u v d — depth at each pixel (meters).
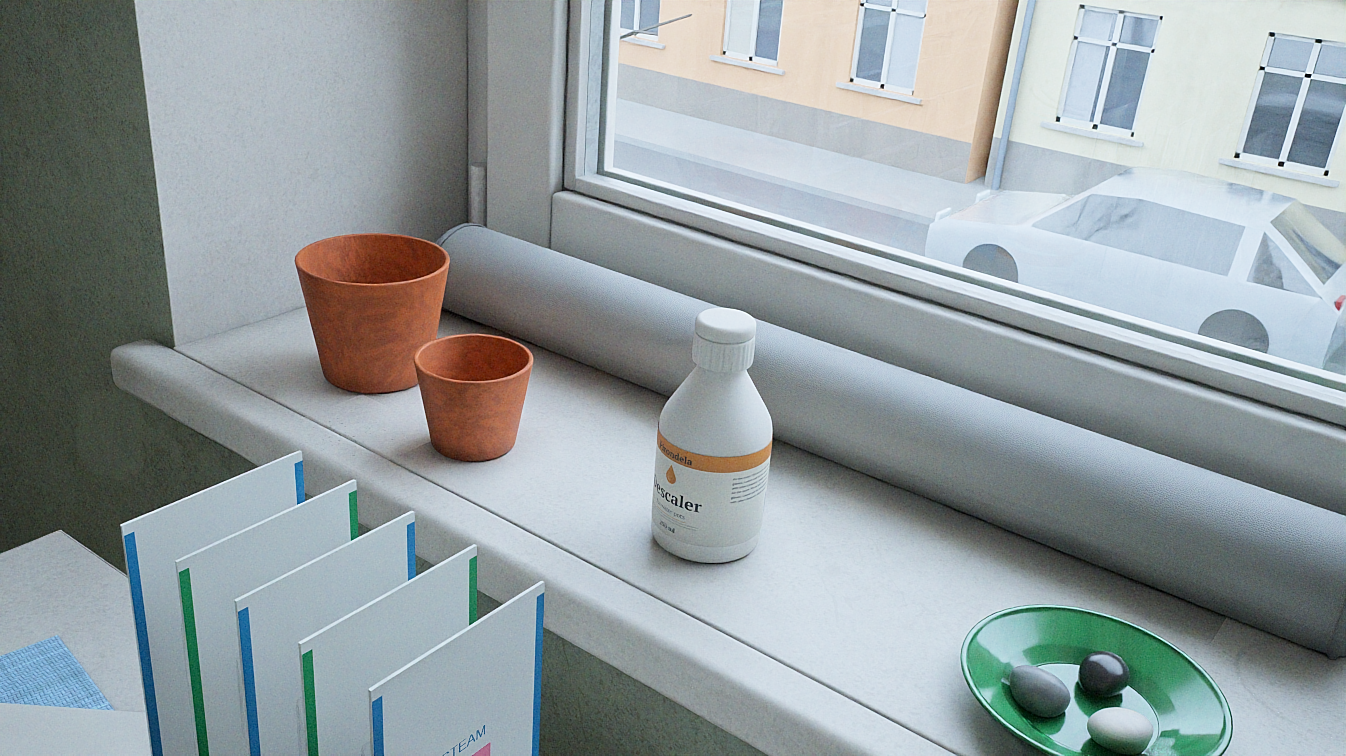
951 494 0.714
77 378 0.972
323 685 0.393
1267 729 0.577
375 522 0.717
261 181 0.880
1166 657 0.593
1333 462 0.666
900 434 0.723
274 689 0.423
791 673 0.586
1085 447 0.683
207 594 0.428
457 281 0.911
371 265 0.860
